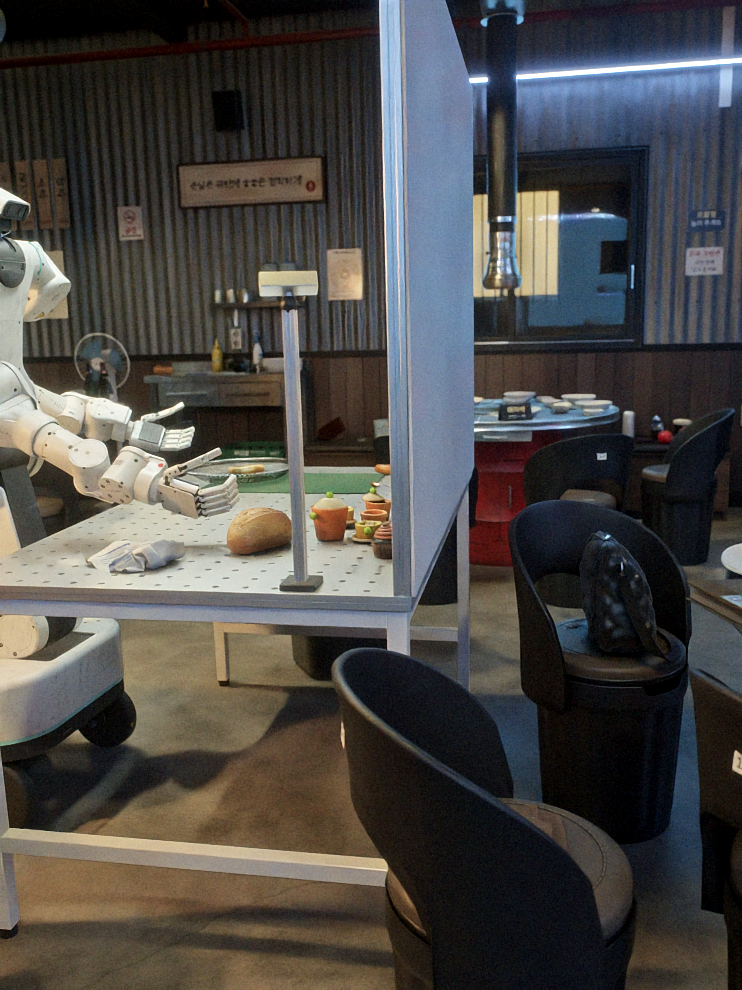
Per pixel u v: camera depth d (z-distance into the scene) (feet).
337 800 7.223
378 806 3.558
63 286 7.460
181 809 7.151
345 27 17.184
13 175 18.959
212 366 18.890
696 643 10.430
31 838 5.512
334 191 17.824
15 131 18.780
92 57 17.503
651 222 16.872
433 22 5.223
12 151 18.841
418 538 4.811
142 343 19.165
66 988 5.245
